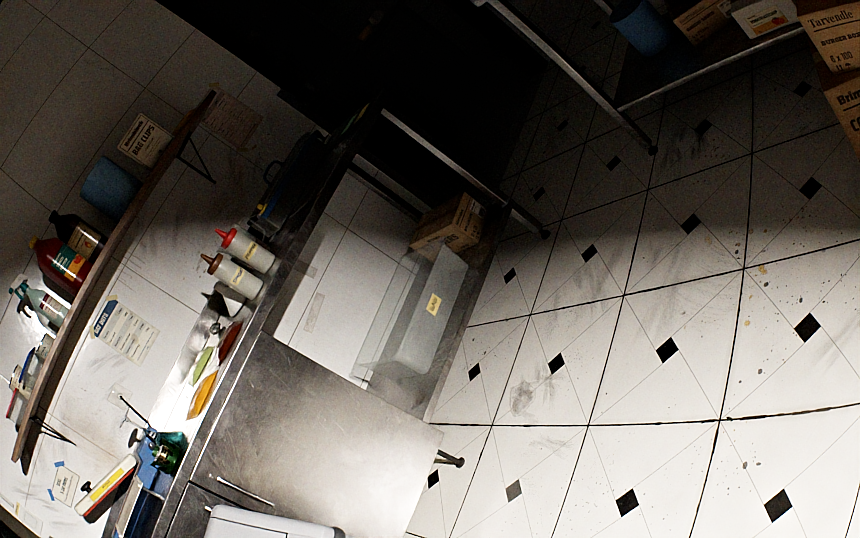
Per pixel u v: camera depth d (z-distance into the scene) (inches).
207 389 64.26
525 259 98.98
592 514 58.53
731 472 48.18
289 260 69.94
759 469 45.80
